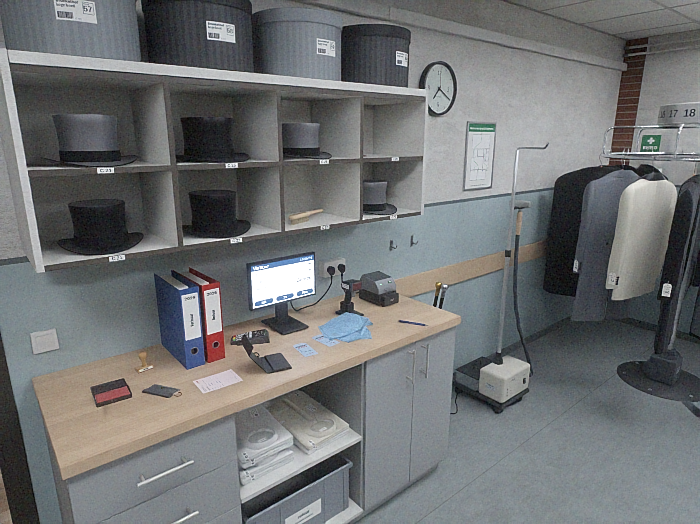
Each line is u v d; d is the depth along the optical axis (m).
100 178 1.687
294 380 1.686
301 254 2.137
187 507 1.526
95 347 1.817
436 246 3.038
